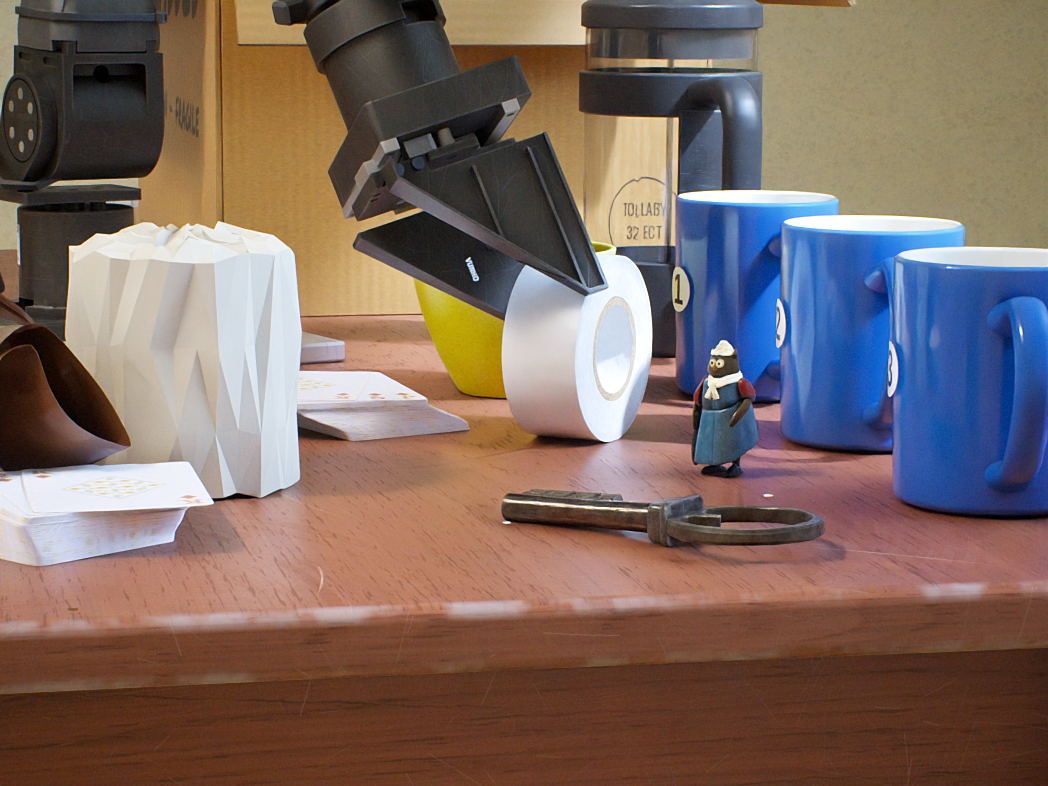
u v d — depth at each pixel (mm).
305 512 1081
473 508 1092
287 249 1118
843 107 2753
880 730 1029
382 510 1086
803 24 2732
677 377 1386
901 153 2772
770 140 2743
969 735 1037
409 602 930
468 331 1351
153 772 975
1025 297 1048
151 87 1475
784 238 1233
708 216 1350
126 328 1091
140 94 1475
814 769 1026
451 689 993
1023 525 1068
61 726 966
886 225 1275
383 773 993
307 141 1665
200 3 1694
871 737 1029
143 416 1095
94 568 979
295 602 929
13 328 1063
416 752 994
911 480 1094
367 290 1687
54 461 1080
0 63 2582
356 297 1686
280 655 917
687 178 1499
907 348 1089
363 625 921
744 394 1157
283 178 1665
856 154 2763
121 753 972
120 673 907
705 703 1014
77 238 1486
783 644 952
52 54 1455
